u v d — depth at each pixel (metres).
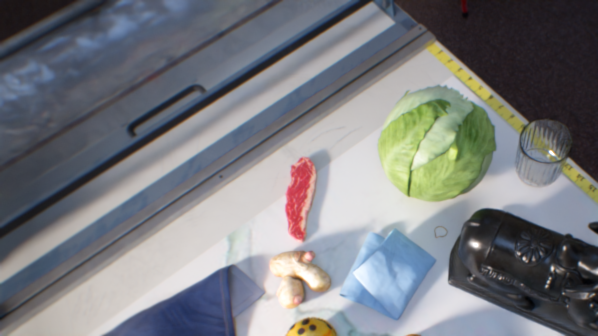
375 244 0.768
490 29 2.092
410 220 0.801
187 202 0.804
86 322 0.751
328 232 0.795
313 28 0.840
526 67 2.022
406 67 0.909
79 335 0.745
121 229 0.789
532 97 1.972
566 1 2.141
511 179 0.825
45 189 0.830
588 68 2.018
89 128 0.871
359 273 0.727
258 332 0.741
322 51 0.924
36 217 0.812
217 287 0.738
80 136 0.865
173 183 0.817
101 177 0.837
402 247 0.743
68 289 0.761
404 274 0.738
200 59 0.920
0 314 0.743
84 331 0.747
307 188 0.812
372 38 0.917
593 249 0.623
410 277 0.741
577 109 1.950
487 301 0.752
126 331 0.708
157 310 0.719
